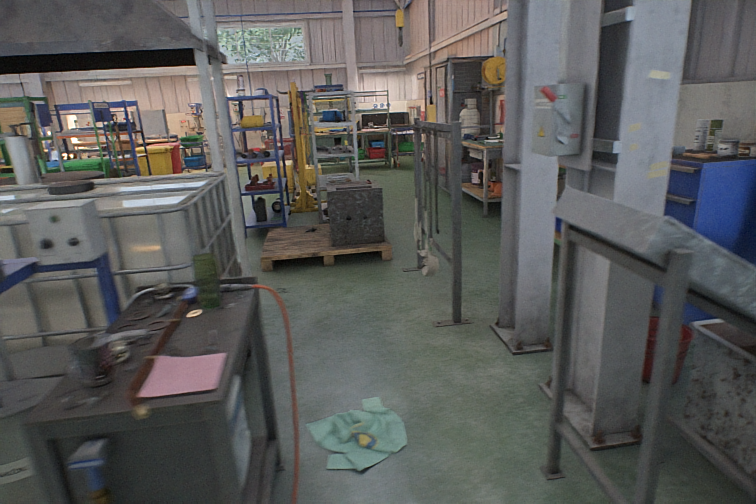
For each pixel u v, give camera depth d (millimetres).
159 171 7868
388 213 6357
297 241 4710
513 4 2459
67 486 1093
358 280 4007
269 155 5446
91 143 8767
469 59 6648
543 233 2588
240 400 1745
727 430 1807
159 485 1124
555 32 2288
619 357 1916
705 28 3355
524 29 2495
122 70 12240
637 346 1912
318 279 4080
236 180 3529
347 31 12315
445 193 7493
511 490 1792
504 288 2933
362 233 4468
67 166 5790
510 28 2492
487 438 2072
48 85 12213
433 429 2147
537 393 2364
